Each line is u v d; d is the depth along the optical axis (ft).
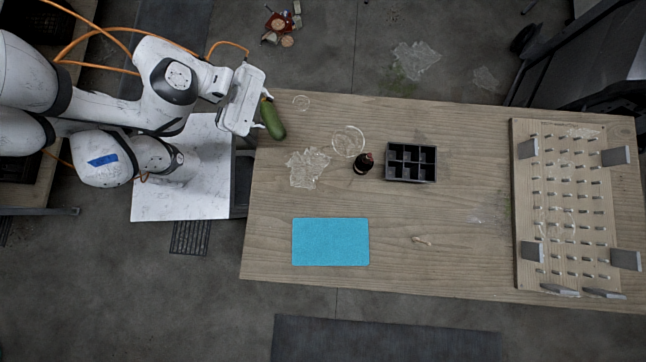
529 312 4.867
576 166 2.579
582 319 4.847
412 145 2.491
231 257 5.032
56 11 5.142
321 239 2.520
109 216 5.160
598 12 4.086
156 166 2.344
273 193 2.602
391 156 2.662
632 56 2.919
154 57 1.534
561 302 2.436
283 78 5.629
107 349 4.773
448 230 2.542
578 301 2.437
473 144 2.681
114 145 1.796
